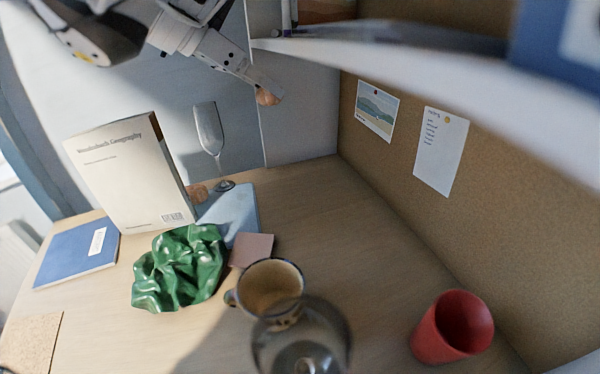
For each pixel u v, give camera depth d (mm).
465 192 289
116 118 507
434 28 119
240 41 514
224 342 282
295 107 553
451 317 246
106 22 143
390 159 446
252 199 528
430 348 205
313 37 209
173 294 310
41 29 308
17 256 512
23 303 289
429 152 340
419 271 353
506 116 57
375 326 290
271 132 572
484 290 275
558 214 164
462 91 71
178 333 289
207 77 540
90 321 288
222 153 683
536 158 180
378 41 131
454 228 322
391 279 348
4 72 308
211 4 437
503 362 210
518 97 51
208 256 378
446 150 306
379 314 304
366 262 379
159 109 541
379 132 456
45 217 558
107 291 338
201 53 297
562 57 53
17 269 534
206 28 299
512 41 71
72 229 457
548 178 170
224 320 309
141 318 304
